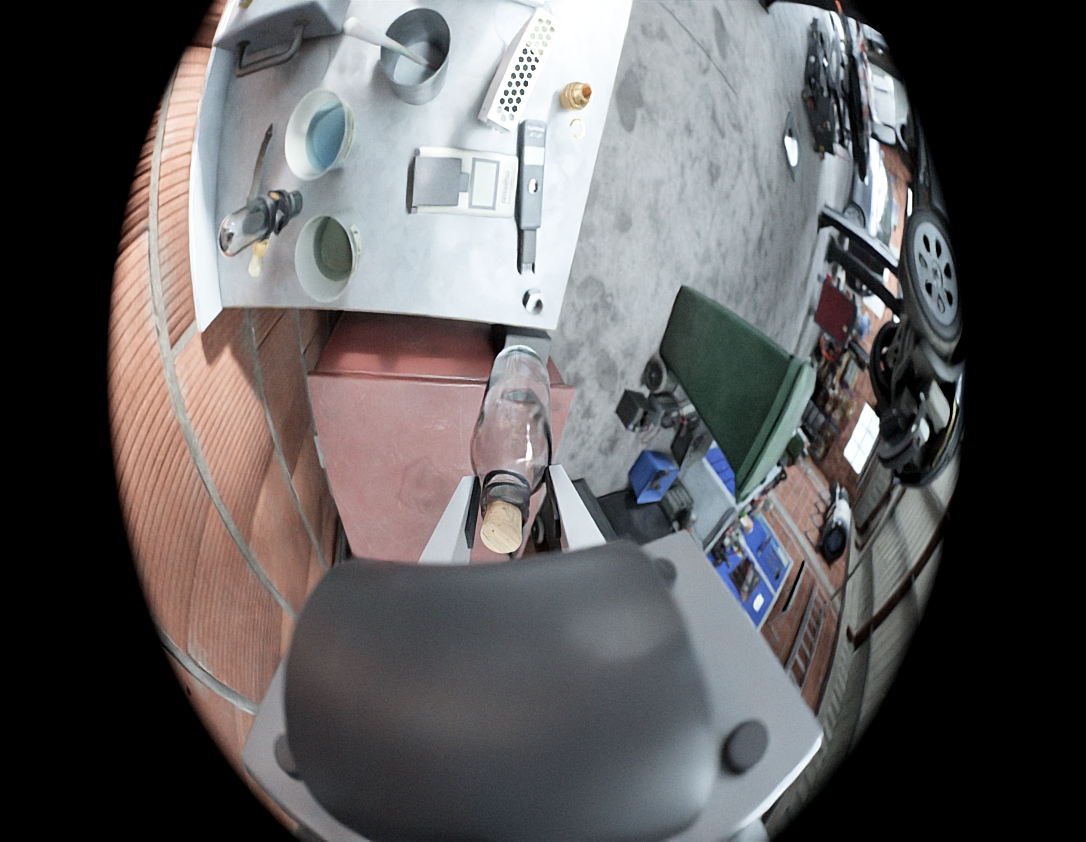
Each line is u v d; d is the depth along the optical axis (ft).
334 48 0.501
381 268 0.994
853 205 7.581
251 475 1.023
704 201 4.804
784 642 5.092
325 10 0.306
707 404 4.713
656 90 3.452
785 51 3.111
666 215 4.669
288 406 1.688
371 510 1.438
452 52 0.712
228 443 0.792
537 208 1.067
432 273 1.091
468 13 0.646
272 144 0.542
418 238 1.005
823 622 5.087
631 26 2.798
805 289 9.104
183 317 0.385
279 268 0.775
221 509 0.634
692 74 3.392
